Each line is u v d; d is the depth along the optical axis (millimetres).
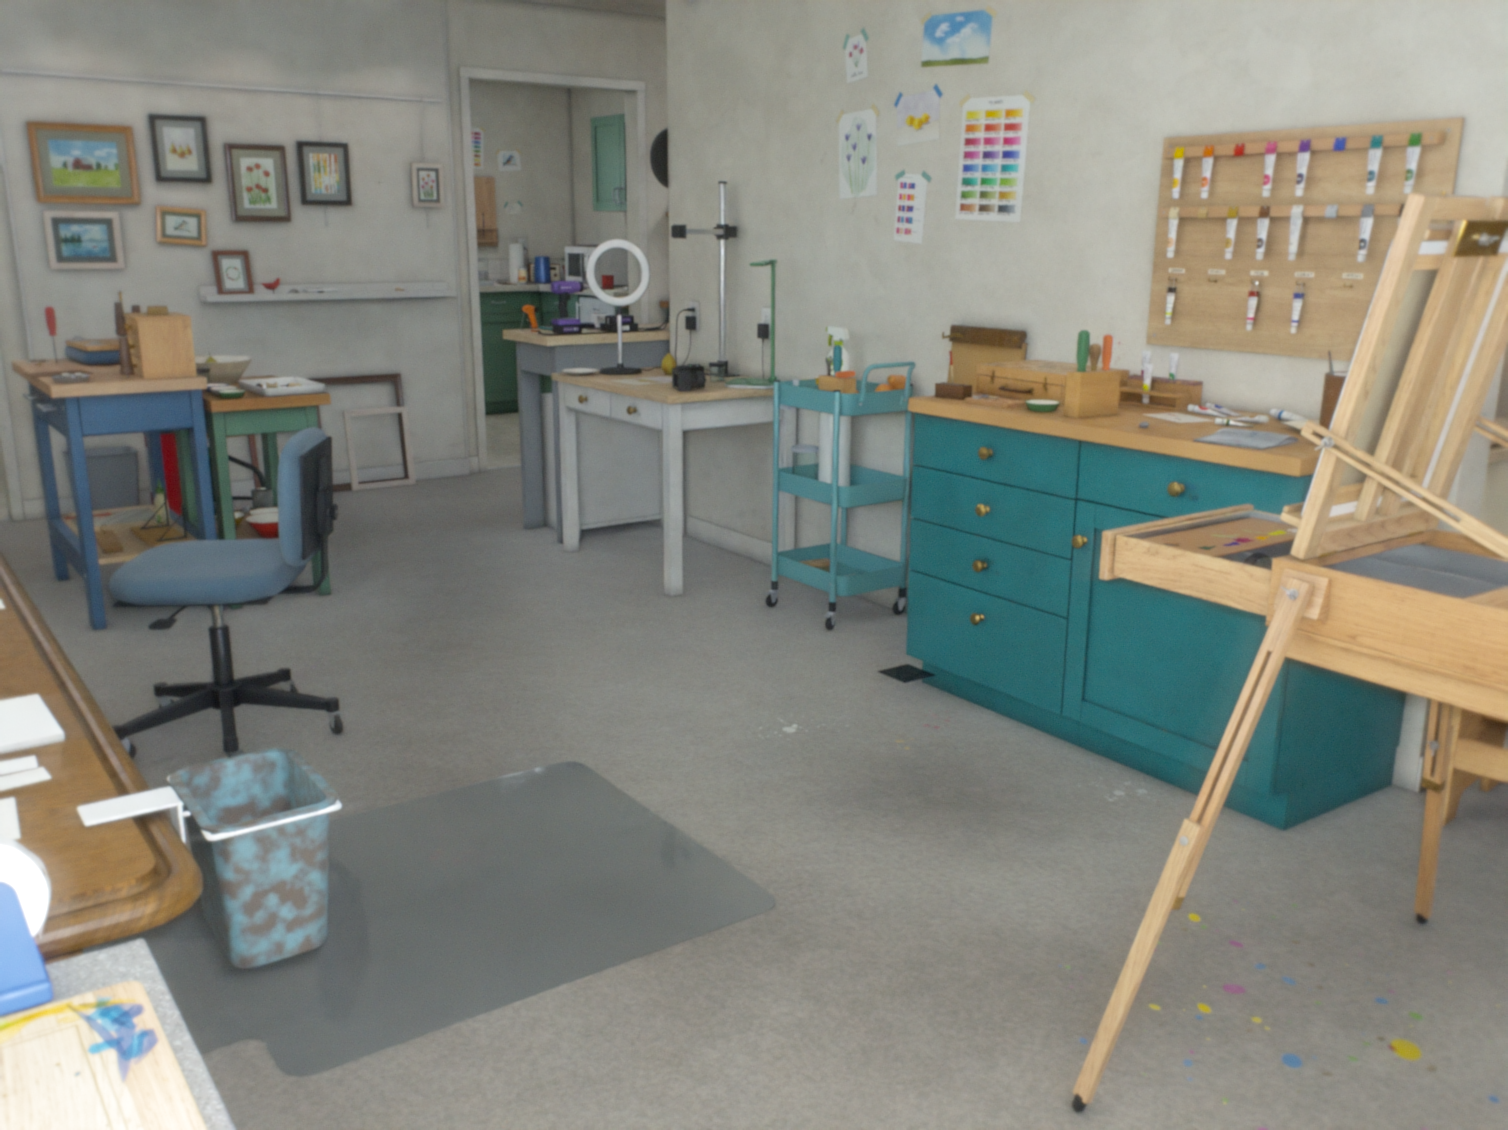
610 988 2327
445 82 6614
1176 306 3507
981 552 3517
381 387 6747
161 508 4770
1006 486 3407
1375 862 2812
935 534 3656
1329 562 1962
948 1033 2203
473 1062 2121
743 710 3665
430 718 3595
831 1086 2066
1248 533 2246
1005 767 3288
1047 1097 2044
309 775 1375
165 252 6036
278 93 6172
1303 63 3140
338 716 3480
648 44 7258
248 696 3430
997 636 3512
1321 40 3097
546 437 5783
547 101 9713
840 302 4670
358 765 3281
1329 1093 2062
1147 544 2135
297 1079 2080
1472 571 2075
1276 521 2343
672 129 5398
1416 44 2922
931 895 2656
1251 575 1985
